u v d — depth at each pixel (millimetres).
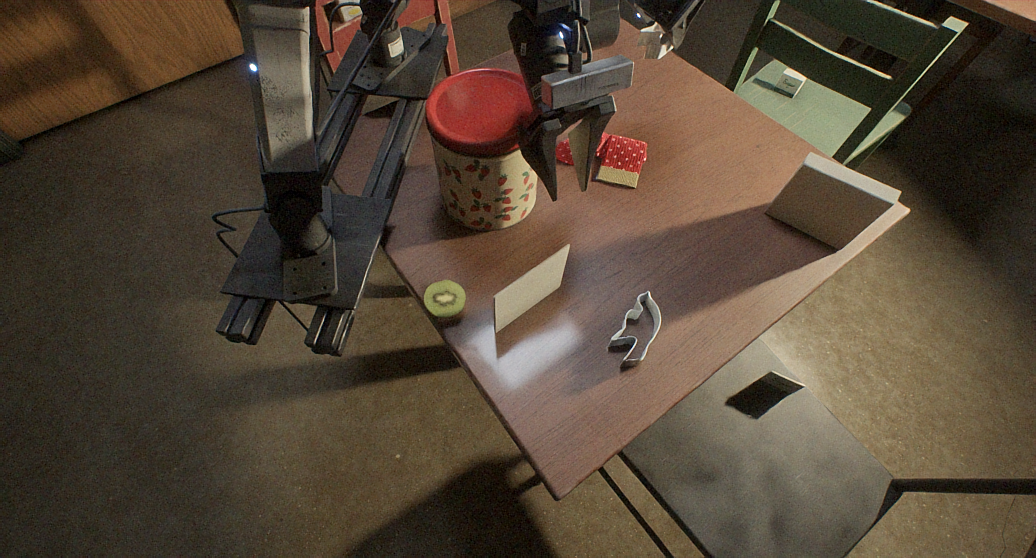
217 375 1381
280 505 1197
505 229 715
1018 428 1278
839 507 778
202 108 2008
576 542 1147
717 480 802
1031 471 1221
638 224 717
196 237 1647
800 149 797
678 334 621
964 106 1963
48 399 1348
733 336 619
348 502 1199
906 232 1626
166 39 1947
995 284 1514
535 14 458
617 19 498
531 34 483
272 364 1397
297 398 1342
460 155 581
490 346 615
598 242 700
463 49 2210
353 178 773
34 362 1408
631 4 670
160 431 1298
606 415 566
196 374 1383
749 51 1151
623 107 858
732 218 721
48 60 1764
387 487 1217
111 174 1811
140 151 1875
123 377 1381
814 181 638
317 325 588
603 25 496
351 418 1311
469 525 1169
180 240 1641
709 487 797
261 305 617
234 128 1940
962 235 1617
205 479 1232
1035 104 1965
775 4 1045
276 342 1434
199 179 1792
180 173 1809
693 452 827
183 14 1923
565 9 450
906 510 1176
